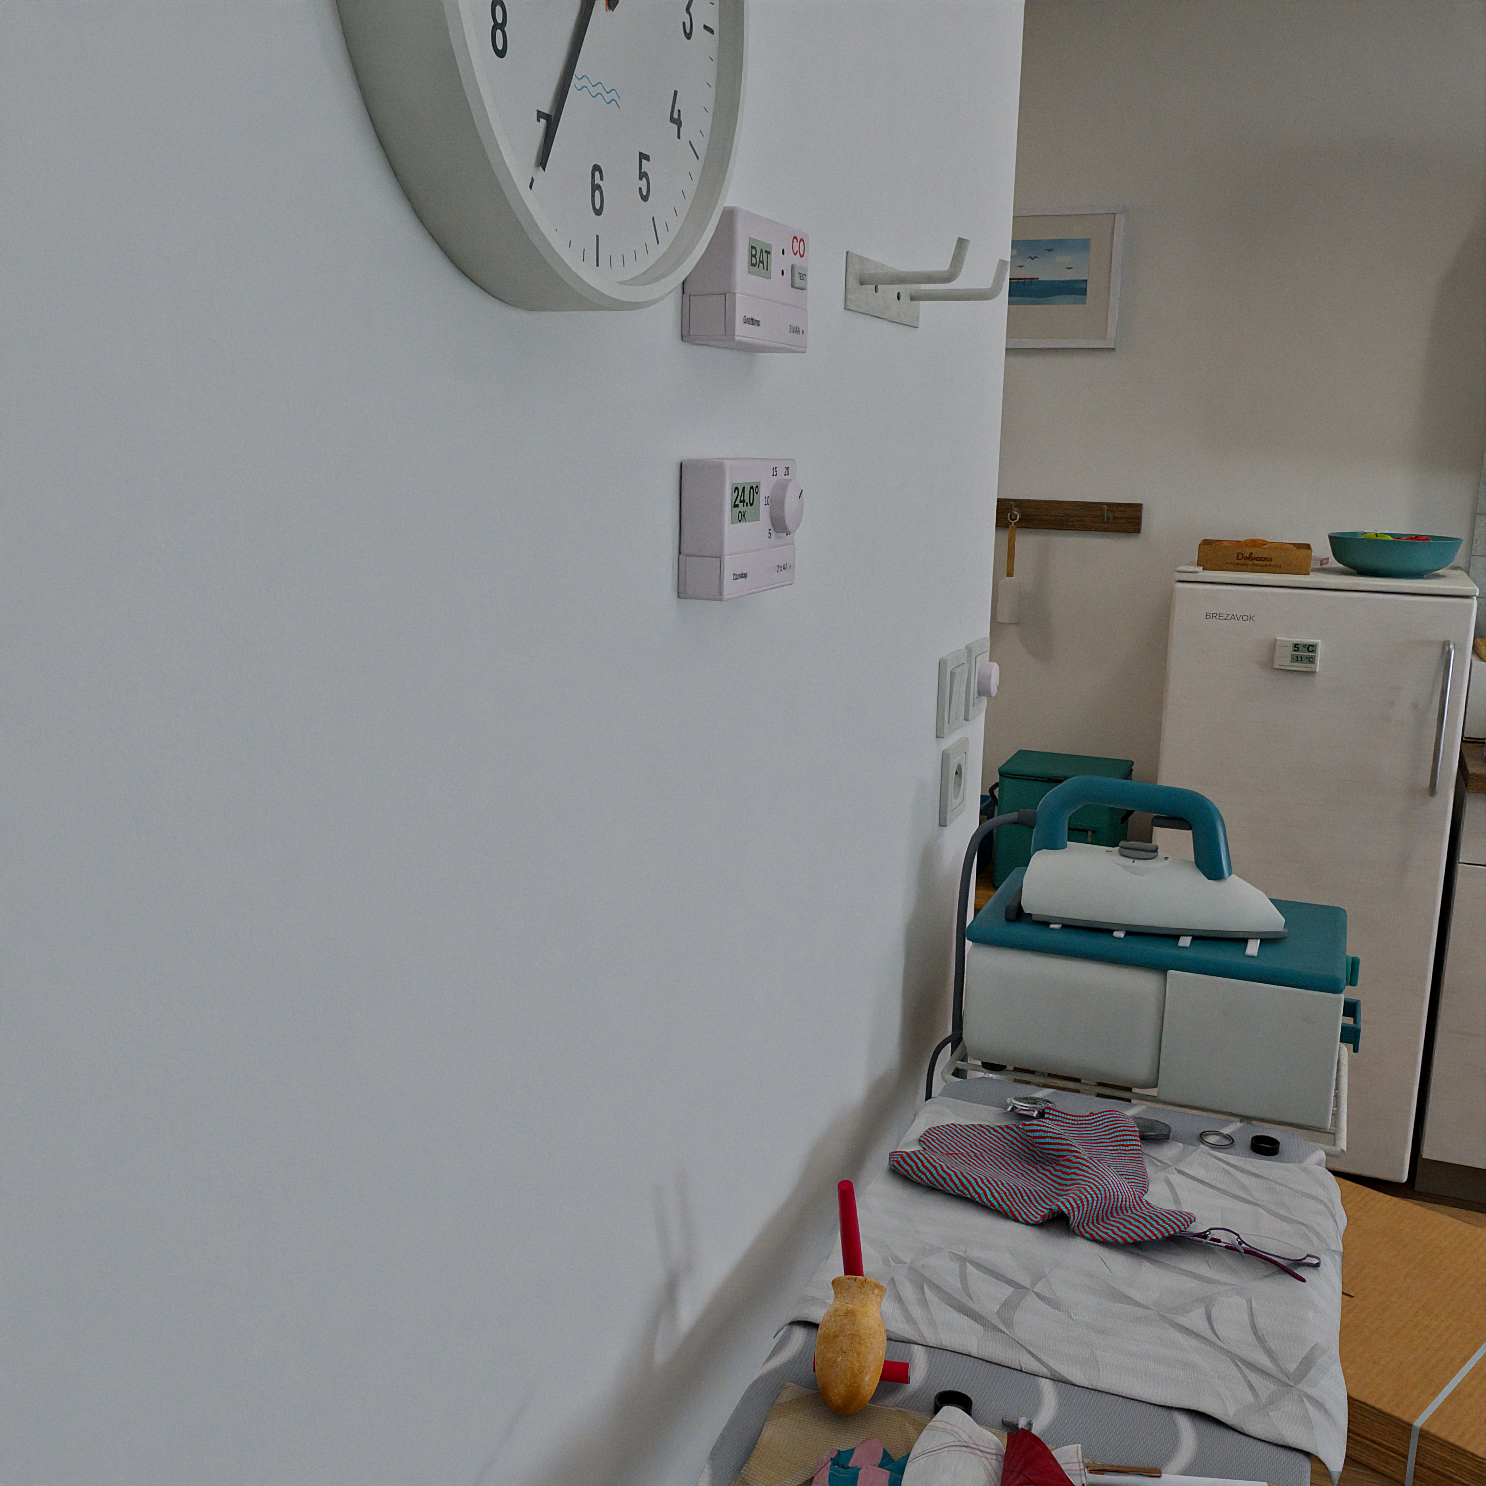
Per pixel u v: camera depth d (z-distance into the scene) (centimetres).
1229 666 295.6
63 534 46.4
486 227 61.5
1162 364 348.4
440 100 56.8
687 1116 99.1
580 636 78.7
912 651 140.1
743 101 79.3
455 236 62.5
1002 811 349.4
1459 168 319.0
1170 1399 95.3
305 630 57.7
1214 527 350.7
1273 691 293.4
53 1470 49.8
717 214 77.6
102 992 49.8
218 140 50.9
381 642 62.4
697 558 88.7
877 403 122.7
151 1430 54.0
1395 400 331.6
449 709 67.7
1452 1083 295.9
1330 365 335.2
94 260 46.5
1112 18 339.1
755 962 108.4
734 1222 109.6
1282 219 333.5
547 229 61.9
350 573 60.0
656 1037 93.1
